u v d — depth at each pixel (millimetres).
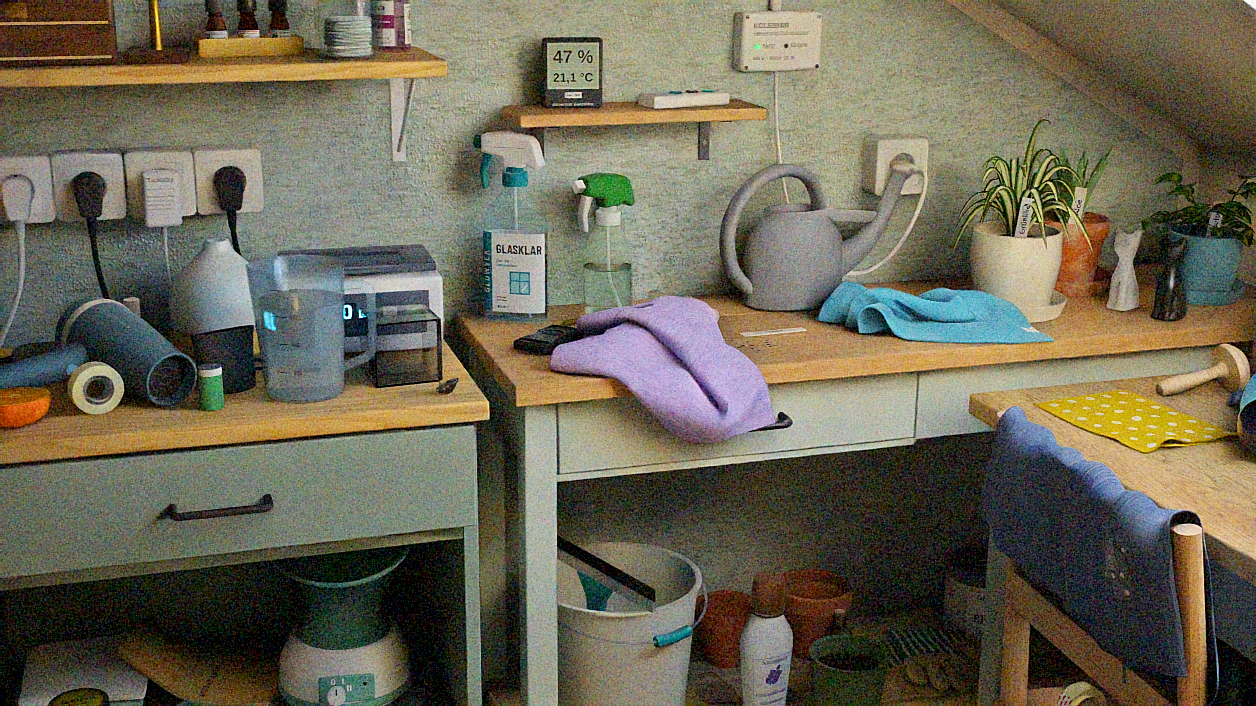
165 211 1867
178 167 1888
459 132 2030
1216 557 1485
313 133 1972
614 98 2082
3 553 1594
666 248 2165
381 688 1881
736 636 2218
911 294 2206
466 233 2070
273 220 1986
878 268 2277
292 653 1887
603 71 2067
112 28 1702
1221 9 1690
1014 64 2255
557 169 2085
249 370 1745
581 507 2233
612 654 1991
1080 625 1573
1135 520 1384
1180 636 1363
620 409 1846
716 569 2331
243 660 2008
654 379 1799
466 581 1784
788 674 2076
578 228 2117
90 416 1647
